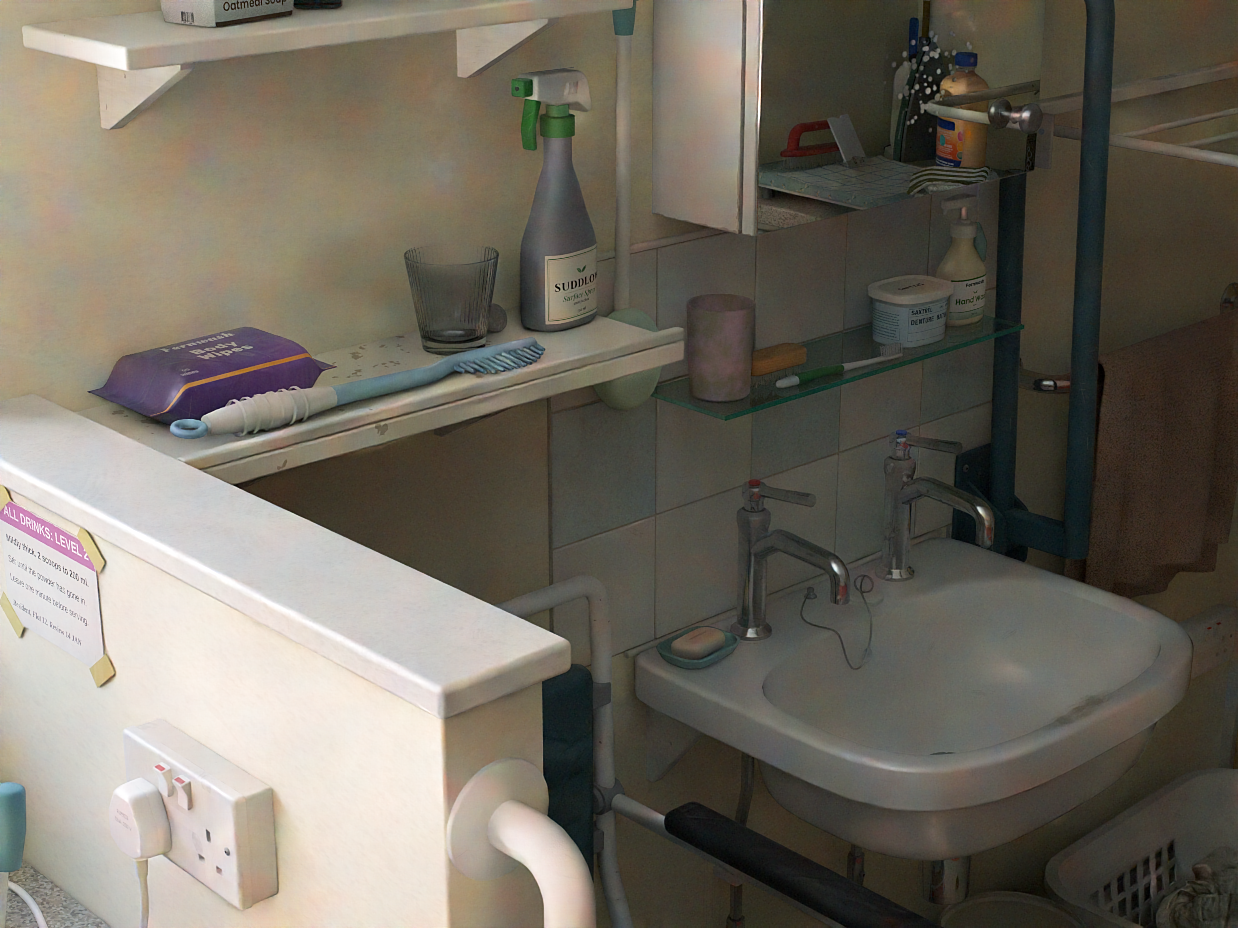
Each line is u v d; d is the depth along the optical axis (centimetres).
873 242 244.9
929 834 214.8
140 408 172.4
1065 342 278.0
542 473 218.5
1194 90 284.0
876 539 259.5
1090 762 224.5
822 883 200.5
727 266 228.9
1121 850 307.1
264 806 142.4
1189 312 297.3
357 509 202.8
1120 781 317.3
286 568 139.9
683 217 216.4
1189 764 330.8
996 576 254.6
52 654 163.5
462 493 211.6
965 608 253.3
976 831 216.2
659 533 232.2
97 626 156.3
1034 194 265.1
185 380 172.2
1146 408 278.2
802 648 235.9
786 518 246.5
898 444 248.1
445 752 126.4
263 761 142.7
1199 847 321.6
